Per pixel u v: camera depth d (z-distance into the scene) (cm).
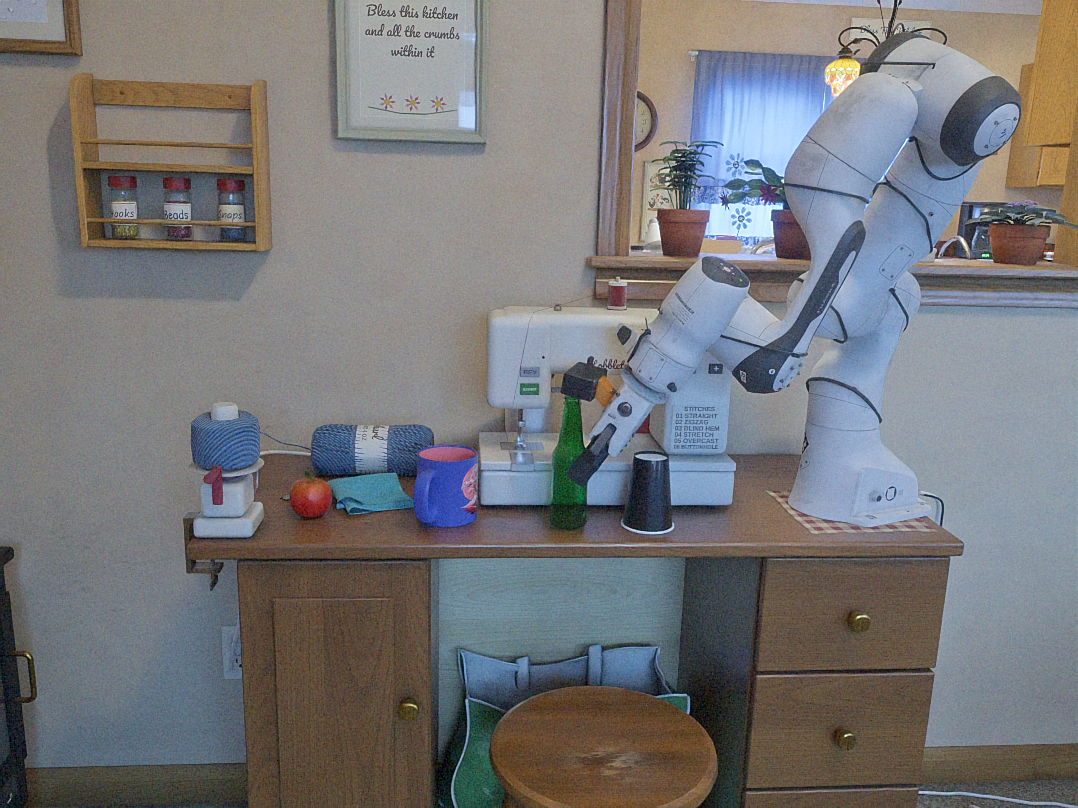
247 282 163.7
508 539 128.7
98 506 170.6
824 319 130.1
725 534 133.1
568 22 158.3
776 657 136.0
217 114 156.9
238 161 158.9
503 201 164.2
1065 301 175.6
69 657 176.8
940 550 132.9
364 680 130.9
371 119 158.2
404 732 133.7
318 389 169.1
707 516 140.5
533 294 168.4
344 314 166.4
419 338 168.5
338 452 151.7
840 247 114.4
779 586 133.4
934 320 175.9
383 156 160.7
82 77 149.7
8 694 158.0
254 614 127.7
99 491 170.0
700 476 141.8
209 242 154.7
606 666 177.3
